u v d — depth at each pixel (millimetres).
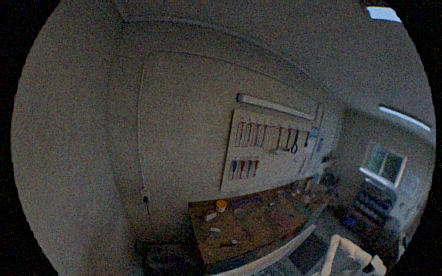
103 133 638
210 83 894
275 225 1017
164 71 744
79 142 357
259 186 1459
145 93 741
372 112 1210
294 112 1216
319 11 277
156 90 766
